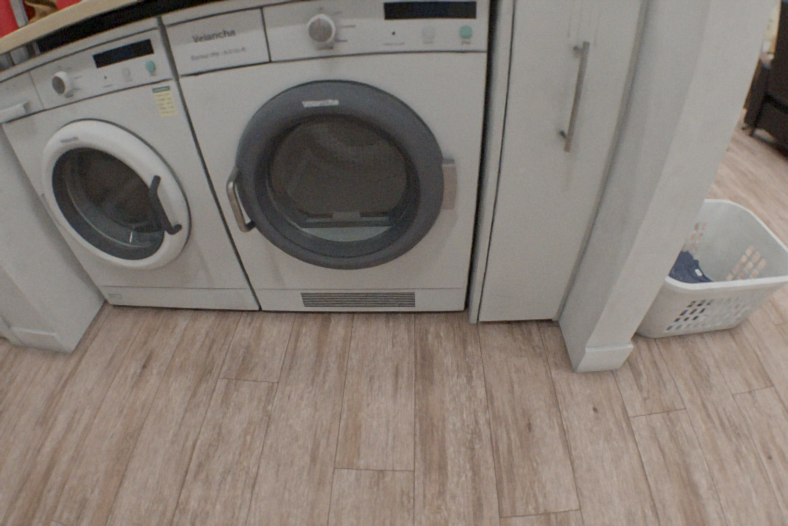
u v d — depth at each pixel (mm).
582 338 881
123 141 710
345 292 1049
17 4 603
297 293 1060
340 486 745
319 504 715
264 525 677
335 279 1012
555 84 607
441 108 698
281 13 581
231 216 885
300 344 1043
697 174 540
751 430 709
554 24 539
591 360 879
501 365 958
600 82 596
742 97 441
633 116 616
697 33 405
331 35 591
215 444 817
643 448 740
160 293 1096
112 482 720
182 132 737
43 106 676
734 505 588
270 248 948
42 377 939
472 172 787
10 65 711
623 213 683
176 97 685
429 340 1034
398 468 773
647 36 529
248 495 726
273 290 1057
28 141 733
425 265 967
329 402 905
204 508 697
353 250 898
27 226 860
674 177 548
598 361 883
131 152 720
